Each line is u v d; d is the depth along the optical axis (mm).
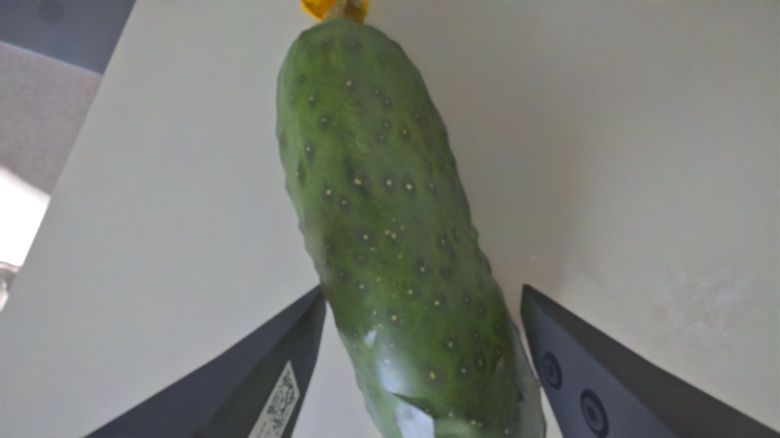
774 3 111
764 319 118
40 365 143
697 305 120
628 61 116
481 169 123
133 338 139
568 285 123
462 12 119
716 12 113
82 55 198
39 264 140
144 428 54
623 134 118
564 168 120
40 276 140
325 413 134
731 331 120
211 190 132
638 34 115
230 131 129
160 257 135
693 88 115
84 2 186
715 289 119
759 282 118
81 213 137
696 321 120
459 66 121
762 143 114
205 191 132
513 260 124
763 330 119
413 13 121
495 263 125
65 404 144
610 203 120
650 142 117
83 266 138
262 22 125
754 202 116
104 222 136
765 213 116
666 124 116
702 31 113
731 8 112
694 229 118
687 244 119
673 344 121
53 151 936
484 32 119
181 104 130
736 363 120
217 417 57
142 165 133
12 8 160
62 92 922
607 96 117
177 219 134
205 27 127
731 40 113
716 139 115
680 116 116
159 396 60
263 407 71
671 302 121
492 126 121
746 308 119
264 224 131
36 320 142
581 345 71
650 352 122
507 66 119
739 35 113
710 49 114
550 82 118
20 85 930
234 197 131
